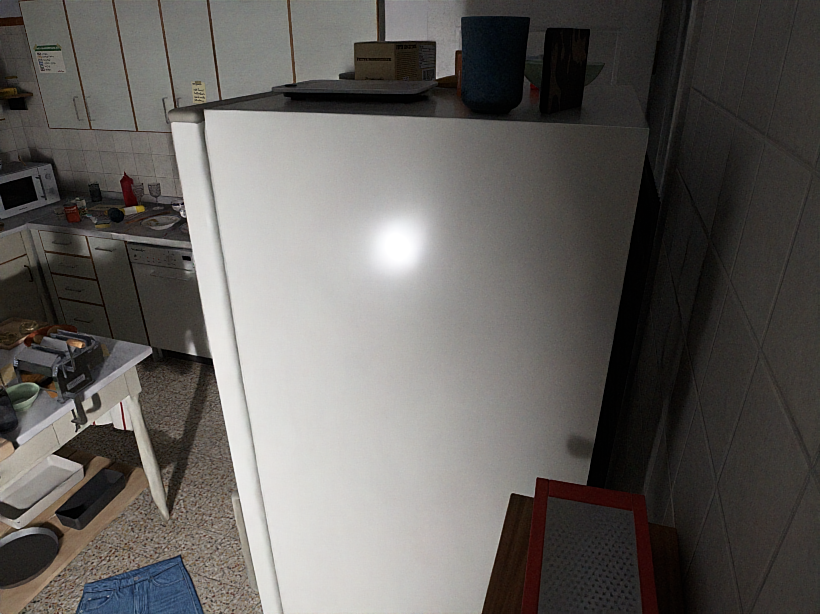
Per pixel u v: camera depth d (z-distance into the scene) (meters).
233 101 0.814
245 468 1.000
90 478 2.283
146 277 3.253
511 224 0.657
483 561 0.911
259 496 1.029
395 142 0.659
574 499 0.604
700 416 0.629
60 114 3.273
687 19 1.744
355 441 0.885
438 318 0.742
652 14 1.728
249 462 0.990
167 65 2.914
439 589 0.975
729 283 0.586
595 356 0.695
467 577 0.939
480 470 0.830
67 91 3.187
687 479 0.644
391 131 0.655
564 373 0.718
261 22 2.661
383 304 0.760
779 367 0.409
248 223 0.773
